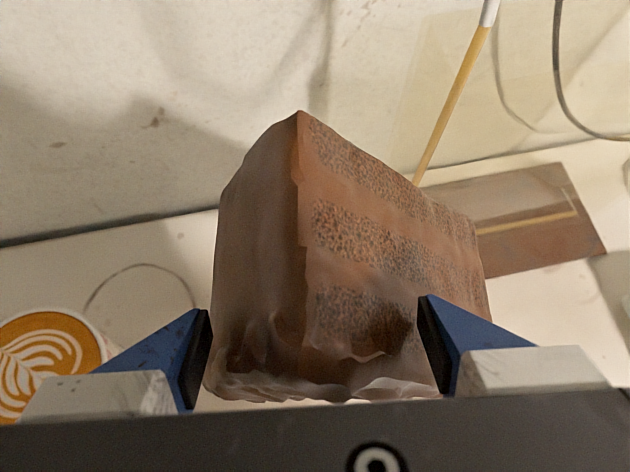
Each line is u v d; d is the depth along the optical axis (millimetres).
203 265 417
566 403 63
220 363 110
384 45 307
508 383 76
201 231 431
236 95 320
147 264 417
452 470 55
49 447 61
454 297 143
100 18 244
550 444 58
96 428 63
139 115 318
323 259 93
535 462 55
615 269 425
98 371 89
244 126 354
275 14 265
